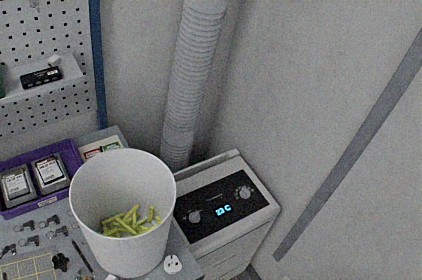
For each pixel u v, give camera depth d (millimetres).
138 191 1042
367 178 1048
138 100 1384
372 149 999
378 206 1041
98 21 994
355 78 973
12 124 1081
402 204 960
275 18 1169
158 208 1049
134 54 1209
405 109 866
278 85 1270
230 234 1312
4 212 996
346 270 1257
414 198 919
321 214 1288
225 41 1408
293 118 1259
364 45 911
